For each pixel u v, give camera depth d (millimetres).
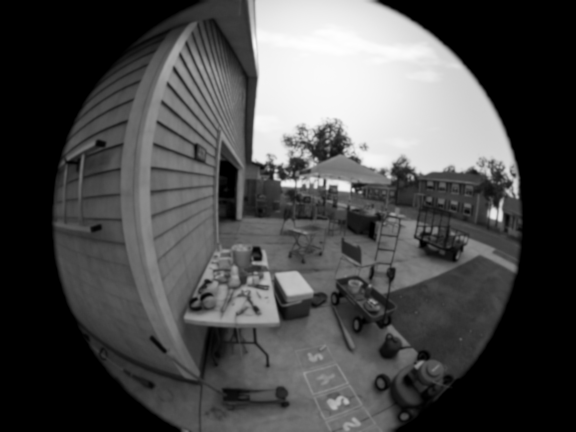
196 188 1364
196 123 1109
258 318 944
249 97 4604
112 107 381
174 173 895
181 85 680
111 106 377
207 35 645
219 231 5297
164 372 748
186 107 860
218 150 1941
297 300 1821
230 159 3929
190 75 741
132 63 327
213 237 2080
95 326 543
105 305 569
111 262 554
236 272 1459
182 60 555
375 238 5229
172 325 718
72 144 296
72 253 440
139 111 442
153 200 673
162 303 667
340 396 819
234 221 6832
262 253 1836
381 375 850
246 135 6483
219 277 1347
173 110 693
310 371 1127
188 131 991
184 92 750
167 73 467
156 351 702
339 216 5501
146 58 354
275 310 1037
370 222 5737
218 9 285
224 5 260
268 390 840
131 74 361
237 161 4419
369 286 1915
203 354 1121
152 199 663
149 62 371
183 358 726
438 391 357
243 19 617
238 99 3099
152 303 623
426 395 387
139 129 465
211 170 1822
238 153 4613
